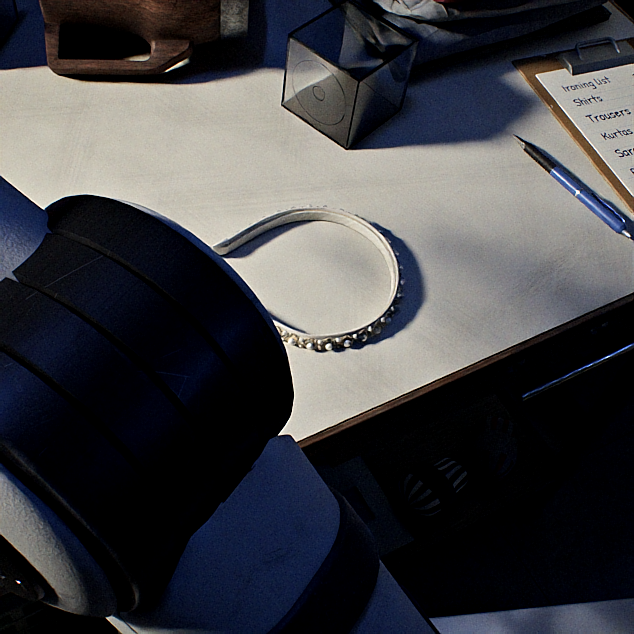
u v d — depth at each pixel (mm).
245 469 183
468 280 684
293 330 620
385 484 1210
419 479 1166
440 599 1292
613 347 777
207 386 164
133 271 164
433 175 747
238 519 171
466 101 809
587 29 899
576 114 810
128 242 167
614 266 712
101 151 716
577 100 822
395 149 760
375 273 677
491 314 667
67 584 156
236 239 666
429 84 817
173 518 163
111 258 165
